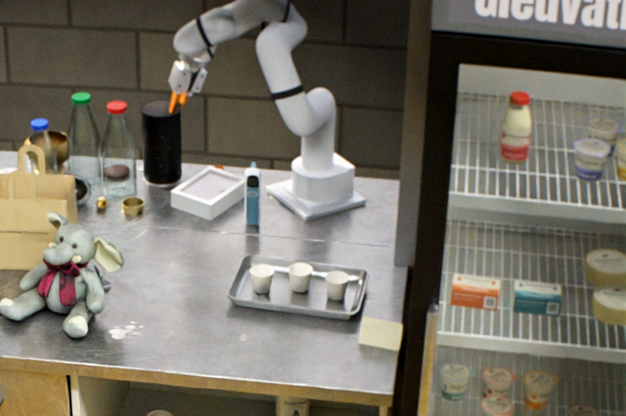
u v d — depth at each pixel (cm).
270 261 357.2
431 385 299.5
